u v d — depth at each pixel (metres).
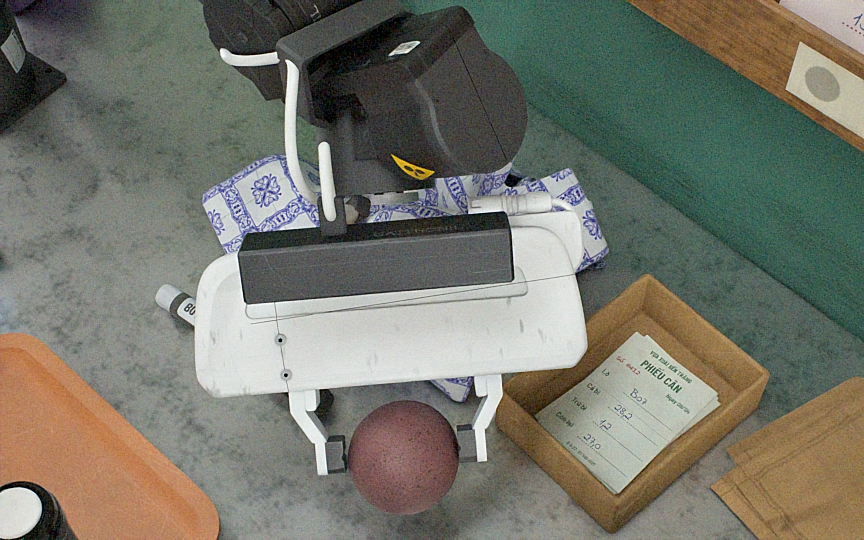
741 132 0.799
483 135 0.593
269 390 0.652
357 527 0.740
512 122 0.605
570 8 0.854
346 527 0.740
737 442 0.768
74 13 0.997
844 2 0.638
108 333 0.820
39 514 0.424
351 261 0.577
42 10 0.999
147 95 0.945
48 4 1.003
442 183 0.793
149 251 0.859
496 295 0.652
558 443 0.727
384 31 0.623
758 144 0.794
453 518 0.743
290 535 0.737
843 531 0.728
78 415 0.775
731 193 0.842
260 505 0.748
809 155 0.766
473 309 0.650
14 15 0.996
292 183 0.852
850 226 0.776
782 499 0.740
